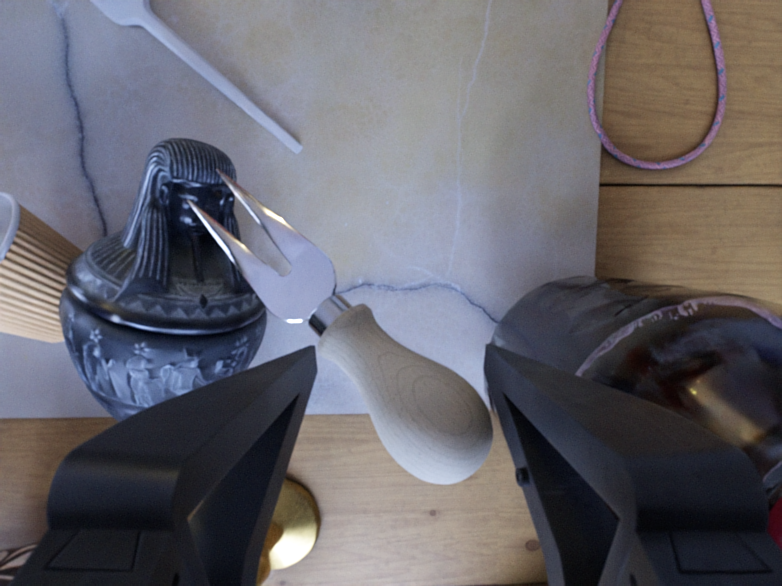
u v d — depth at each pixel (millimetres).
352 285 383
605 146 371
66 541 67
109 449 74
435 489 413
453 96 365
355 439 405
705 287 393
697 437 75
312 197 373
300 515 401
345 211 375
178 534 70
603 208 382
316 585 423
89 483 69
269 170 369
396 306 387
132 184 368
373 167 371
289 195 372
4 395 389
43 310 308
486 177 374
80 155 364
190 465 73
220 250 289
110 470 70
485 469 411
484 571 425
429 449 121
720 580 61
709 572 62
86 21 351
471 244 381
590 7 358
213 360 282
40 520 408
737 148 378
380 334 140
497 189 376
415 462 123
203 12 352
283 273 381
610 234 385
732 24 365
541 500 104
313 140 367
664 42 365
